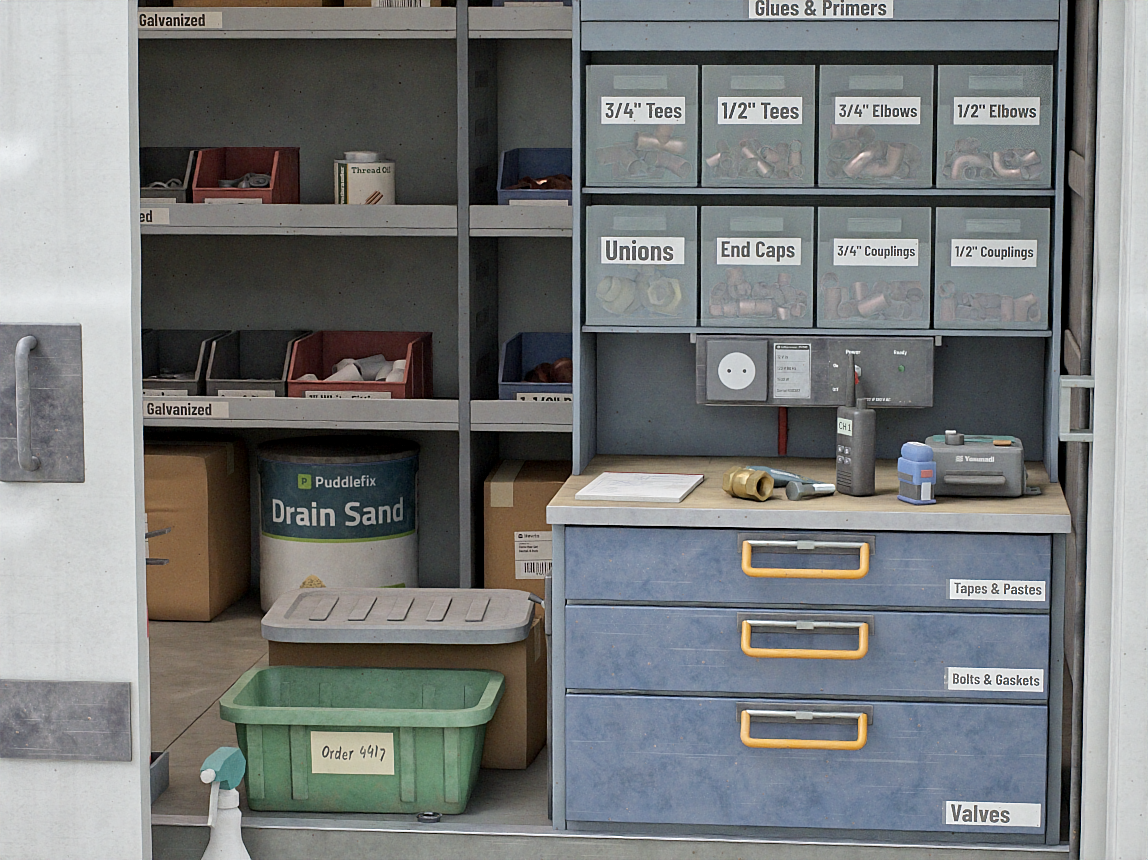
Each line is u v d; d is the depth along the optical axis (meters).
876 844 3.813
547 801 4.038
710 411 4.238
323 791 3.970
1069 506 4.929
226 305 5.547
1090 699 3.601
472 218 5.100
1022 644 3.760
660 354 4.235
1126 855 3.569
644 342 4.235
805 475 4.056
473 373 5.179
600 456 4.241
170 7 5.111
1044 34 3.912
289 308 5.534
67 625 3.680
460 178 5.093
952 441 3.868
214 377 5.285
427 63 5.441
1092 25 3.569
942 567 3.759
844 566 3.773
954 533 3.753
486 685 4.152
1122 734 3.550
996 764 3.785
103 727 3.685
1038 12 3.904
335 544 5.241
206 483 5.240
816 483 3.946
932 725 3.787
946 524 3.742
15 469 3.659
